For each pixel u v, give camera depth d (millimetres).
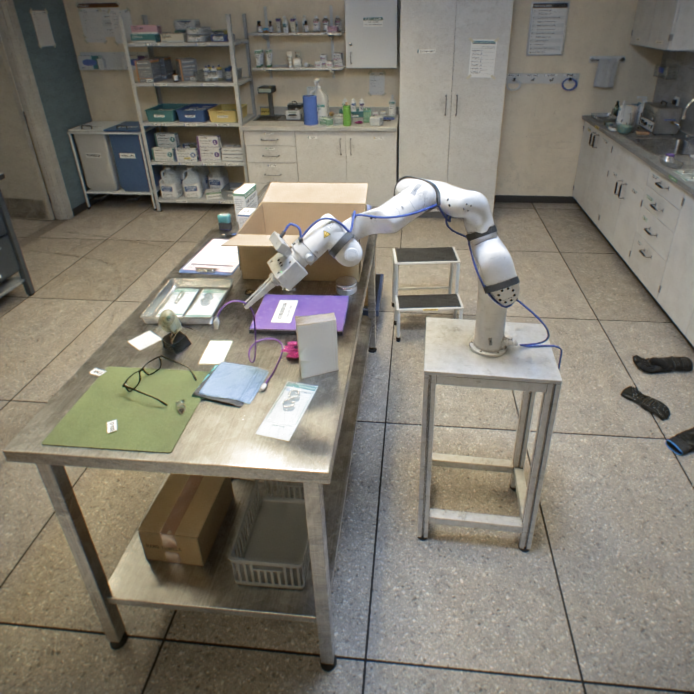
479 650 1594
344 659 1577
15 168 4741
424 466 1758
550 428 1616
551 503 2064
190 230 4677
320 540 1295
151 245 4388
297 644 1615
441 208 1452
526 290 3614
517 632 1639
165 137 4933
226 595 1526
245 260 1925
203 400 1354
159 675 1544
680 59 4206
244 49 4850
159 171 5268
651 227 3396
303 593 1529
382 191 4702
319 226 1299
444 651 1593
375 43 4478
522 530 1834
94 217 5002
